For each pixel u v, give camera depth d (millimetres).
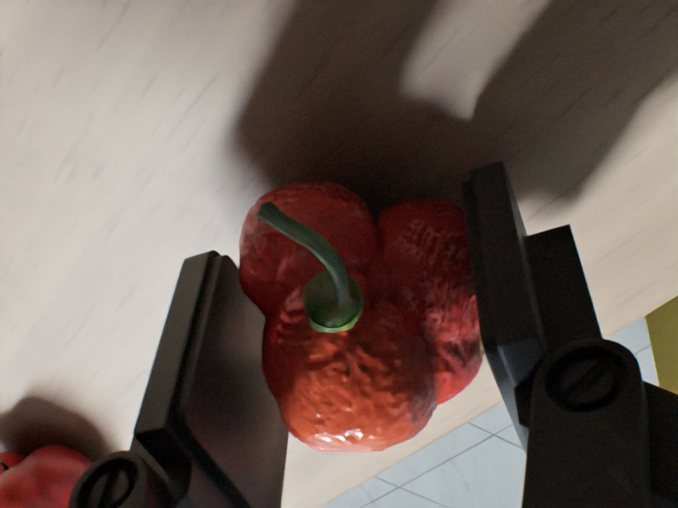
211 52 124
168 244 156
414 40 120
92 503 104
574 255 112
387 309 120
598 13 114
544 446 84
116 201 149
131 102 132
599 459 80
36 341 184
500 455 1657
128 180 145
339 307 105
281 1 117
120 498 103
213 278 130
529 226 145
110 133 137
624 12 113
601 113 126
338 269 93
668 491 80
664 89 122
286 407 122
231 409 121
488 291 103
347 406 116
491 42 119
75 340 182
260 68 126
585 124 128
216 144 137
